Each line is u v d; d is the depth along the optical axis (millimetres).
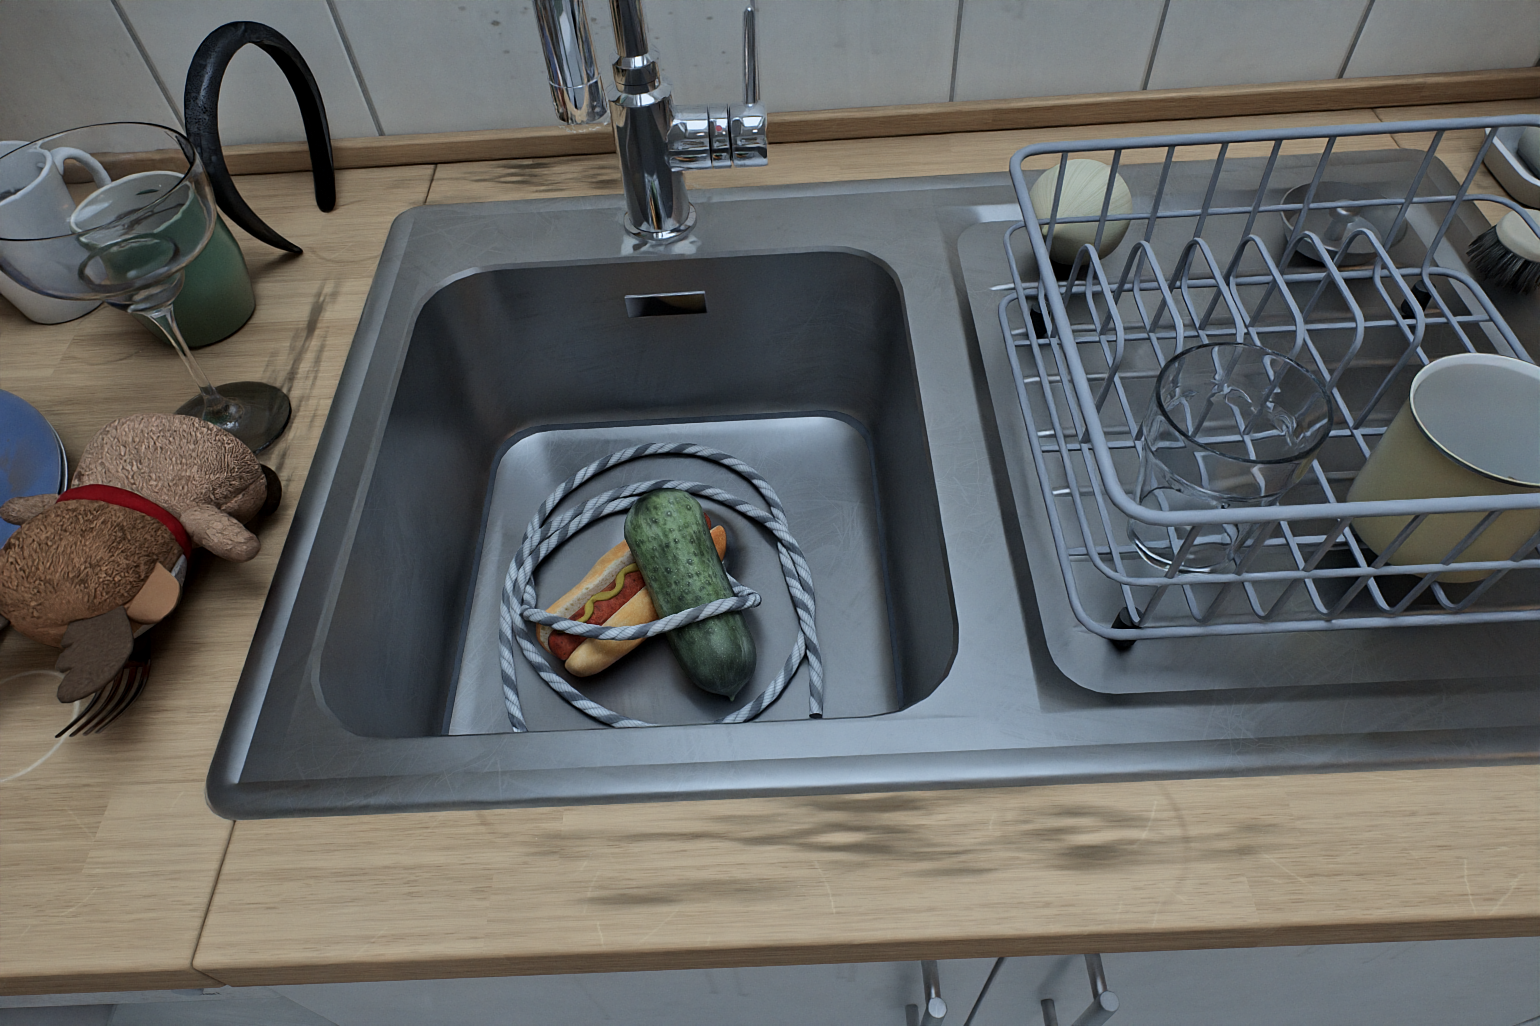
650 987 563
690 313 748
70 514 482
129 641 457
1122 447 562
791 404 818
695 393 810
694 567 645
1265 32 744
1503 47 758
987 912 429
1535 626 504
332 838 464
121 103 766
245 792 475
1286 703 478
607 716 660
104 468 511
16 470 590
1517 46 757
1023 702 485
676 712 669
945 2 721
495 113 780
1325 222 693
